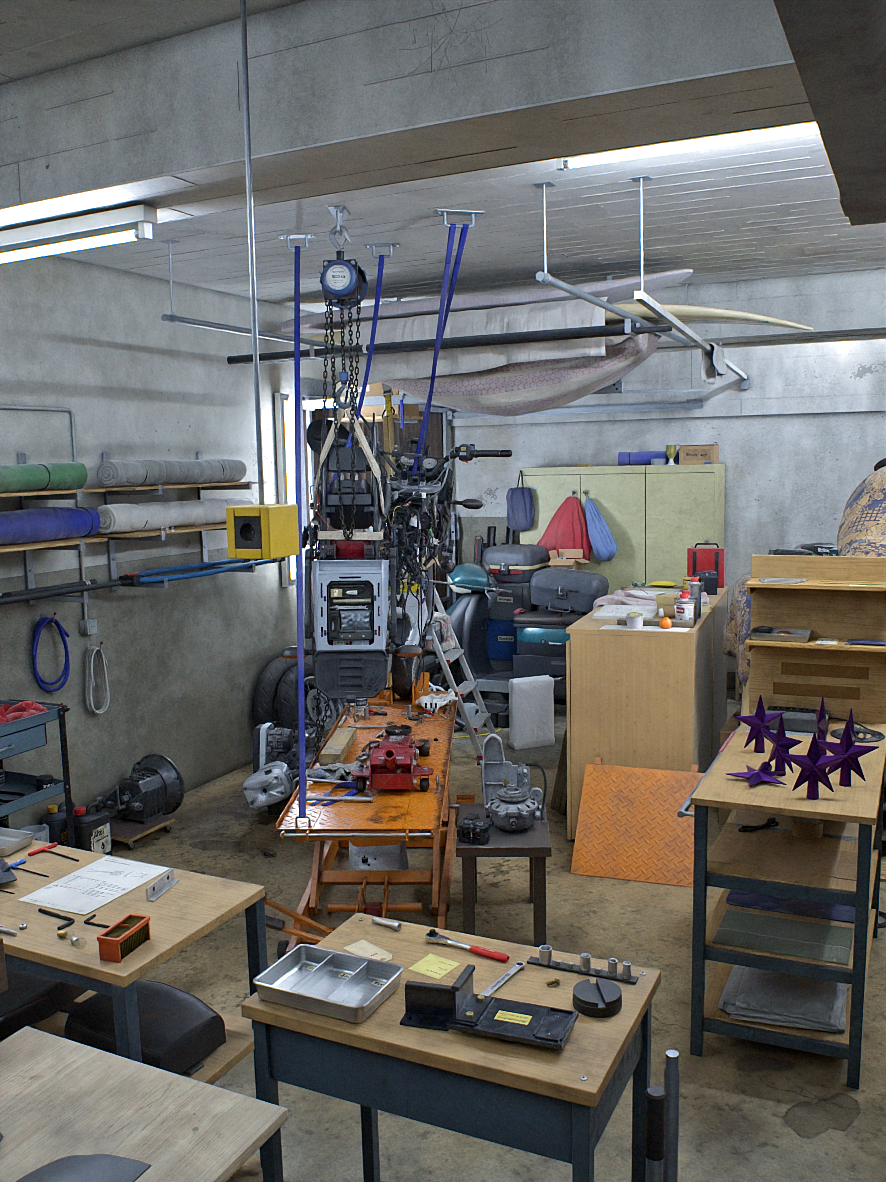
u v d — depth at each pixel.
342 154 2.344
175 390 5.667
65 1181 1.463
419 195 3.952
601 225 4.528
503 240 4.800
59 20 2.294
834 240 4.908
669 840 4.519
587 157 3.286
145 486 5.196
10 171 2.688
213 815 5.462
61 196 2.618
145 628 5.512
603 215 4.341
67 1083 1.777
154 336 5.496
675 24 1.912
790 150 3.439
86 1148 1.599
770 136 3.036
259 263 5.192
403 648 4.285
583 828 4.664
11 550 4.246
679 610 4.814
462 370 5.544
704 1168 2.614
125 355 5.302
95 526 4.835
